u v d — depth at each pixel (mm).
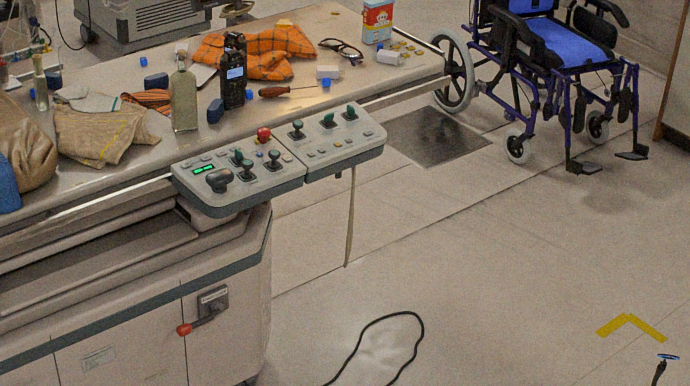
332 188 3276
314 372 2525
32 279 1918
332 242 3017
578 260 2978
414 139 3575
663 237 3100
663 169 3475
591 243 3058
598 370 2555
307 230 3067
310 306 2752
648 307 2788
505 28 3317
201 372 2219
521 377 2528
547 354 2607
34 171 1747
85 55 4113
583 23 3499
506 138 3449
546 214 3190
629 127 3742
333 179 3325
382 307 2759
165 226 2093
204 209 1825
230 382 2309
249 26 2469
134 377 2077
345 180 3322
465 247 3018
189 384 2212
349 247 2395
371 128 2037
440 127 3661
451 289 2838
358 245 3009
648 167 3482
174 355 2127
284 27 2456
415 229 3092
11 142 1795
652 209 3241
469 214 3173
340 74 2226
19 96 2113
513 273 2912
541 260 2972
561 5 4527
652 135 3694
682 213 3227
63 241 1939
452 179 3354
